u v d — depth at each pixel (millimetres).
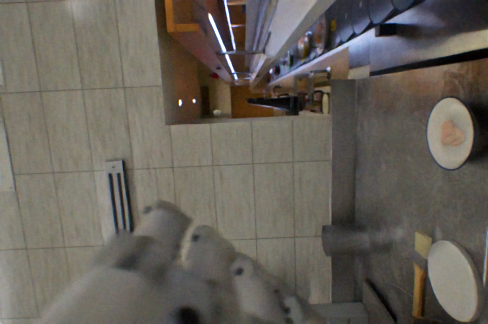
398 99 537
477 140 342
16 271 828
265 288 100
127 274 53
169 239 85
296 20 487
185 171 783
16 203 796
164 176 785
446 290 412
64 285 836
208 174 785
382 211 622
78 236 812
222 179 787
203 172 784
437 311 451
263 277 107
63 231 809
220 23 2356
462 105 361
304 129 766
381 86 602
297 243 817
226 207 800
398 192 552
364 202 717
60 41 729
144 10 718
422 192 476
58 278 832
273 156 777
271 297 96
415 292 494
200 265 90
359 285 776
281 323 82
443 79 414
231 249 114
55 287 837
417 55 536
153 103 754
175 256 83
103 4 715
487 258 353
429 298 470
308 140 771
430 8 493
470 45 410
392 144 567
